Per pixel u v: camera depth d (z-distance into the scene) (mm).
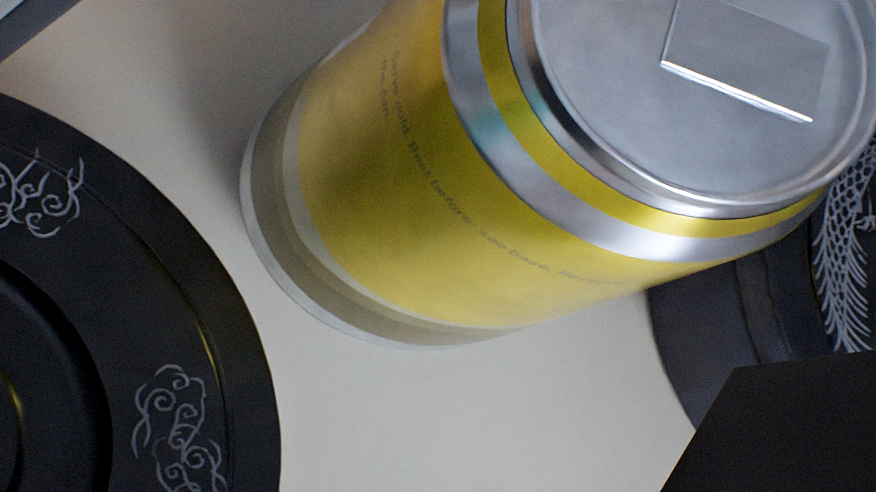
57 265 262
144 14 329
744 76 238
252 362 274
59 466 258
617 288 260
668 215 233
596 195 231
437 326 294
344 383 324
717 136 235
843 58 247
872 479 105
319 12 343
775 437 116
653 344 353
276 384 319
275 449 273
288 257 301
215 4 335
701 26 237
